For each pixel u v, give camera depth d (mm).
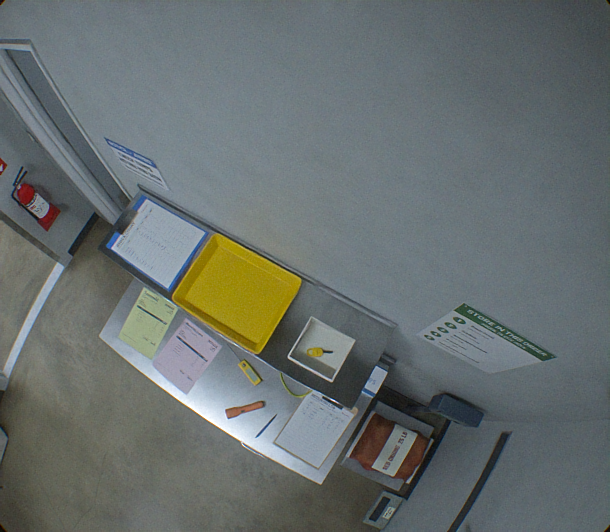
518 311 595
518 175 352
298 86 426
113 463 2087
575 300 458
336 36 325
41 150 1853
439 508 1500
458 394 1432
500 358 825
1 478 1874
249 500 2046
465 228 495
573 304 469
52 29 517
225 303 1075
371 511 1968
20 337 2390
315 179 607
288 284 1096
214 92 521
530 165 328
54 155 1795
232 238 1121
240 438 1403
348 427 1422
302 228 811
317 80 401
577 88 214
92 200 2352
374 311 1046
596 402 705
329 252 848
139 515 1946
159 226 1162
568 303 477
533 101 261
